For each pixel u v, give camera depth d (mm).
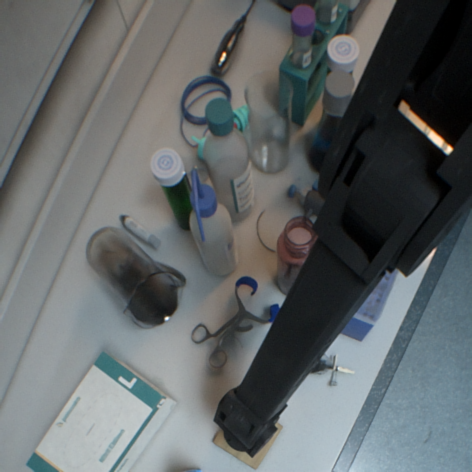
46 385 517
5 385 511
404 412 1388
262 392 318
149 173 498
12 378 518
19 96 322
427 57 142
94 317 510
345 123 156
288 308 245
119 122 481
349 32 468
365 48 480
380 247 188
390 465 1399
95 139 458
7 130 328
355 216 183
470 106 141
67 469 455
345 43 382
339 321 232
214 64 464
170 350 509
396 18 123
